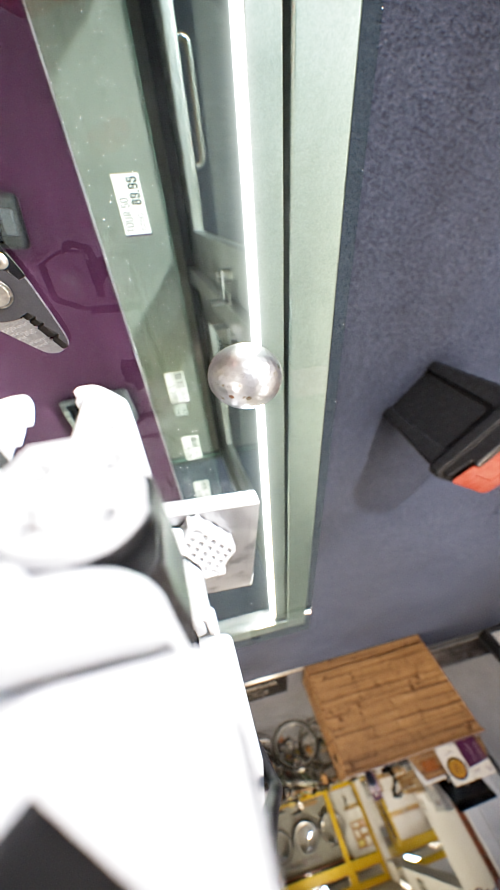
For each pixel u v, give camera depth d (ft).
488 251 4.005
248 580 1.248
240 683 0.565
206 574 1.056
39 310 0.565
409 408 4.999
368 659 13.412
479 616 14.509
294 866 31.565
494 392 4.024
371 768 10.878
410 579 10.037
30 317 0.571
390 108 2.954
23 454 0.190
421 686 12.589
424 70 2.845
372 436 5.624
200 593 0.672
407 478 6.639
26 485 0.169
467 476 4.092
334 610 10.246
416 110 3.004
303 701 17.352
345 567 8.537
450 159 3.307
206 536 0.943
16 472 0.167
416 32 2.689
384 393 5.072
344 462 5.890
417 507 7.443
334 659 13.526
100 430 0.278
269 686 13.989
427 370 4.974
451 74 2.901
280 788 0.463
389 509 7.230
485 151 3.331
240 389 0.625
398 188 3.366
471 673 15.478
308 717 20.513
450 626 14.479
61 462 0.172
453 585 11.234
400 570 9.443
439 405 4.615
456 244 3.863
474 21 2.724
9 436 0.344
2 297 0.534
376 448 5.845
